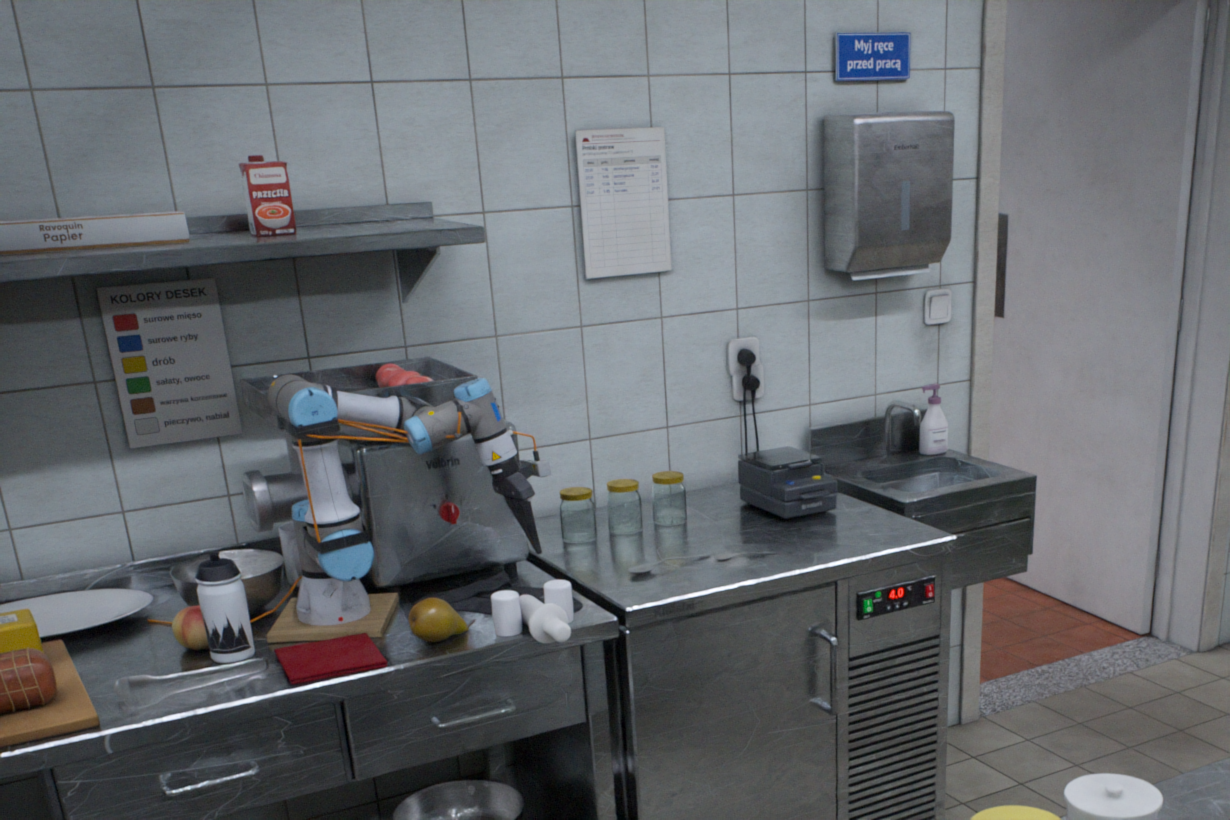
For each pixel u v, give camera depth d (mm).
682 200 3139
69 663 2368
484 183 2898
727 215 3209
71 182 2516
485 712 2477
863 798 3116
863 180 3202
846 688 2969
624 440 3263
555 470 3198
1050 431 4932
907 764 3139
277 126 2660
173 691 2270
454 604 2646
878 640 2971
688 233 3174
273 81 2631
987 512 3367
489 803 3171
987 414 3791
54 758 2130
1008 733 4079
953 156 3311
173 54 2532
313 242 2472
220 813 2318
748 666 2809
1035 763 3896
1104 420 4679
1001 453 5202
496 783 3155
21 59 2417
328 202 2753
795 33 3147
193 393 2728
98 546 2743
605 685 2636
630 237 3090
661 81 3023
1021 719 4166
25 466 2630
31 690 2168
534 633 2462
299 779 2371
